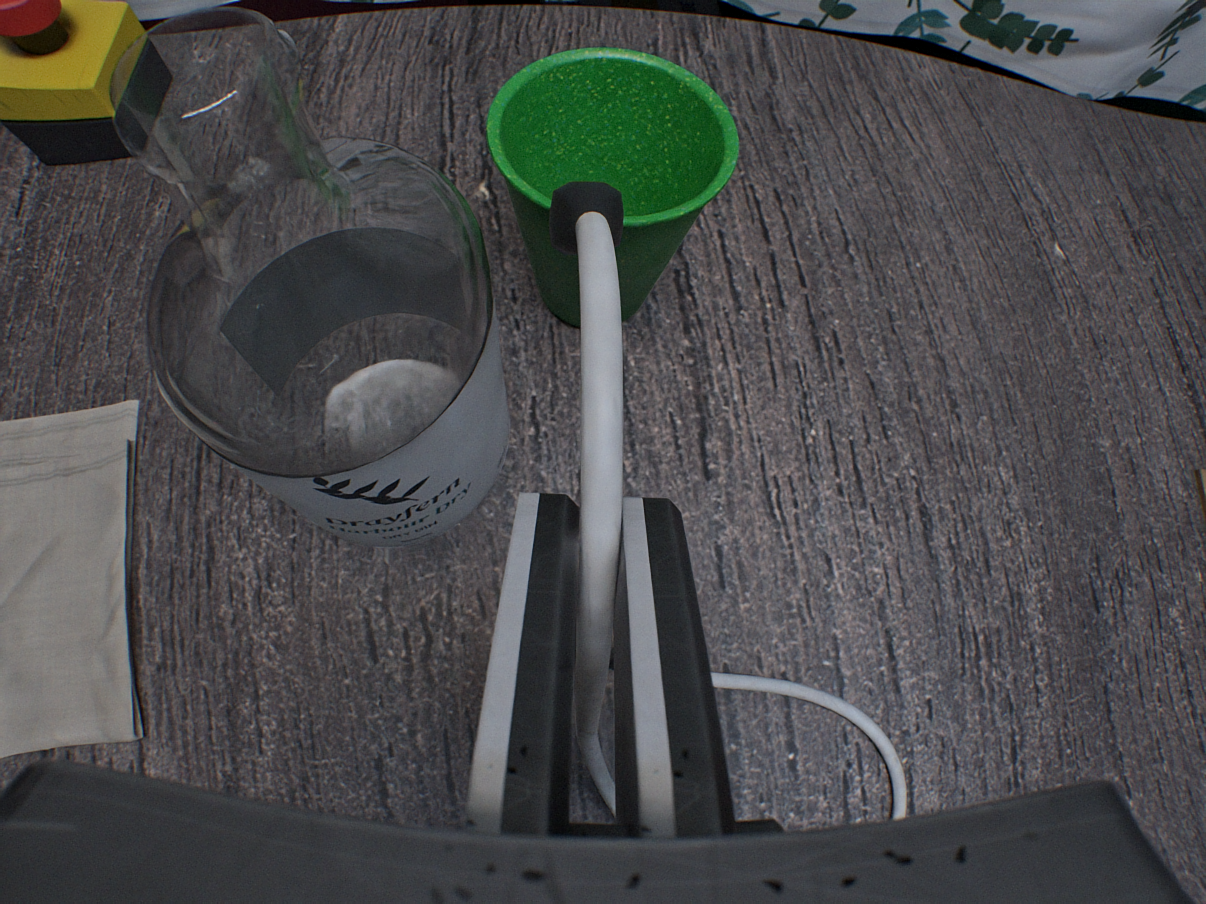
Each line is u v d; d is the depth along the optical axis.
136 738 0.220
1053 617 0.284
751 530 0.283
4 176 0.300
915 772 0.257
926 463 0.301
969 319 0.329
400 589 0.261
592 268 0.098
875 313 0.322
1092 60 0.383
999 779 0.258
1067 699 0.272
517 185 0.198
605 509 0.093
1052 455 0.311
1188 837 0.256
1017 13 0.364
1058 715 0.269
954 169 0.364
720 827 0.054
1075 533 0.299
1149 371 0.339
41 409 0.263
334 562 0.261
